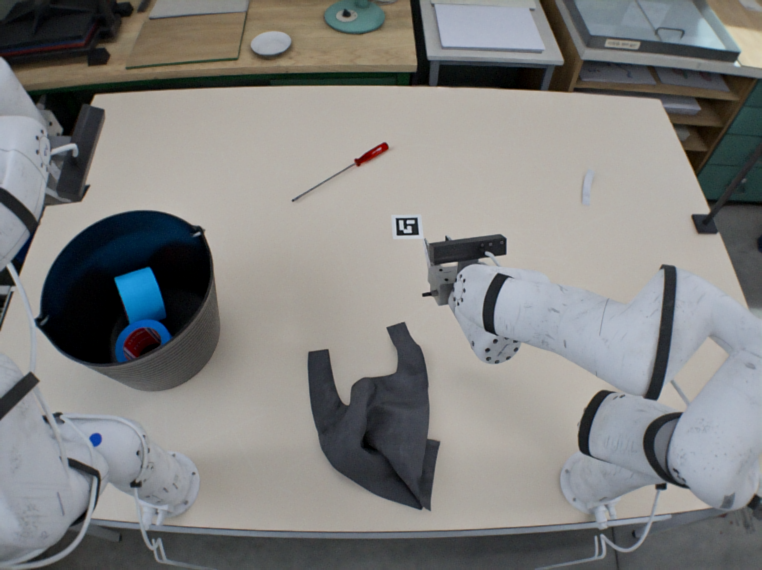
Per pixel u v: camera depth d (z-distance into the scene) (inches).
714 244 50.81
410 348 43.22
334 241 49.69
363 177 53.94
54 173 28.39
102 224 39.51
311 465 38.96
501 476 38.81
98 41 66.06
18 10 66.17
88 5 65.77
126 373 35.34
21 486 15.42
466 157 55.81
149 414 40.51
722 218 93.78
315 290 46.89
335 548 63.83
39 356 42.65
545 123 59.11
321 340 44.39
